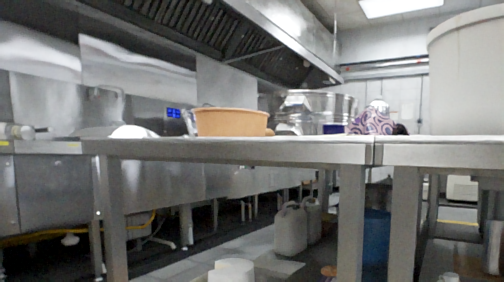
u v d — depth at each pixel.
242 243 2.384
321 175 2.158
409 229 0.456
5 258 1.916
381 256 1.406
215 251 2.180
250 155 0.539
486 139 0.378
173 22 2.749
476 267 1.401
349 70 5.670
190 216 2.215
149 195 1.828
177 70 3.022
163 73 2.877
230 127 0.634
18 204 1.269
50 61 2.064
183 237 2.170
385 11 4.733
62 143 1.379
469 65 0.444
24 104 1.867
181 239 2.181
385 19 5.126
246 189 2.790
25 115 1.875
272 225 2.992
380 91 5.509
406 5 4.530
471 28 0.435
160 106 2.747
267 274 1.168
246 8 2.471
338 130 0.824
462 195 4.512
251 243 2.389
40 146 1.305
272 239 2.512
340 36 5.727
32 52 1.972
